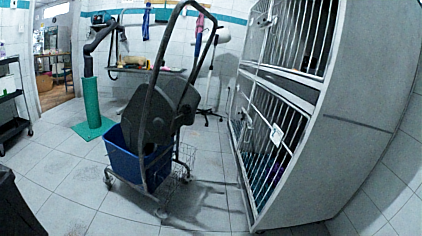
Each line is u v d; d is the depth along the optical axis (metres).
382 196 0.450
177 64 2.137
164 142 0.554
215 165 1.265
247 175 0.945
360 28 0.266
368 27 0.261
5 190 0.206
